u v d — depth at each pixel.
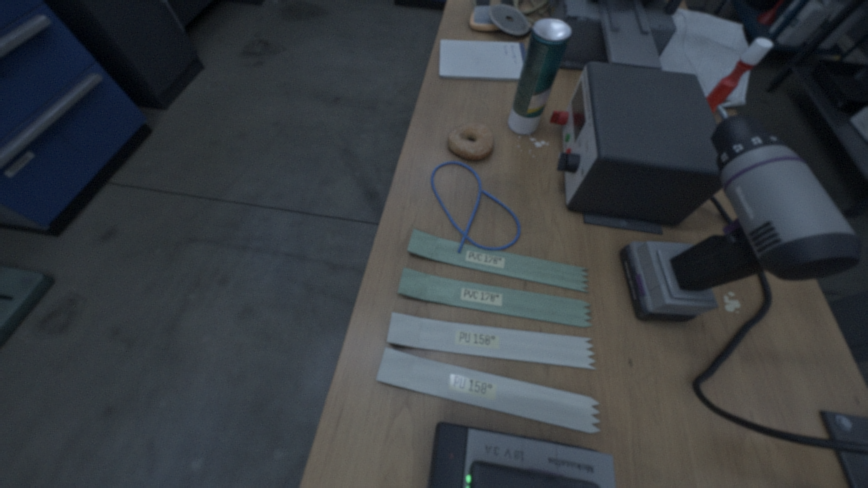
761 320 0.471
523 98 0.591
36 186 1.339
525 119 0.623
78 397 1.151
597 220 0.548
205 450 1.084
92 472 1.045
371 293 0.474
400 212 0.549
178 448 1.084
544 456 0.321
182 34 1.924
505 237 0.530
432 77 0.744
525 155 0.626
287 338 1.276
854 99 1.747
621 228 0.544
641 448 0.386
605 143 0.462
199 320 1.302
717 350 0.447
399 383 0.405
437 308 0.466
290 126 1.886
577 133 0.558
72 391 1.160
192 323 1.295
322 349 1.259
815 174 1.815
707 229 0.550
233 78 2.096
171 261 1.429
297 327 1.299
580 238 0.534
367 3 2.644
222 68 2.147
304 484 0.359
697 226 0.553
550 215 0.555
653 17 0.706
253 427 1.121
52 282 1.354
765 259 0.293
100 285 1.364
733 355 0.445
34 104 1.295
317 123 1.905
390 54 2.286
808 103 2.142
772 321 0.471
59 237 1.473
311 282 1.398
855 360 0.985
